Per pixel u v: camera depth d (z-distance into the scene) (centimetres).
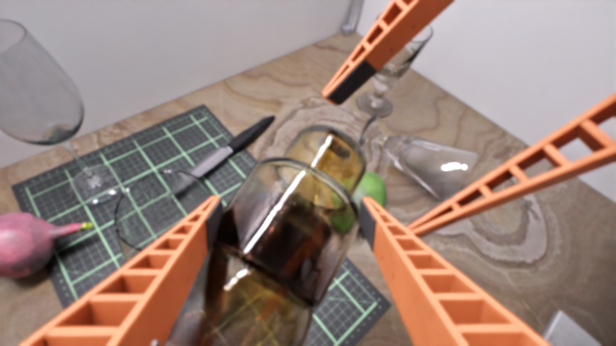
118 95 49.5
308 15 65.7
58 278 37.0
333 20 72.2
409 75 69.5
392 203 48.7
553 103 53.6
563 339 38.1
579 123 9.7
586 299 42.8
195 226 12.1
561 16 47.4
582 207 52.4
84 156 47.4
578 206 52.4
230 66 60.8
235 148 49.7
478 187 11.3
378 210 14.4
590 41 46.3
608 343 39.7
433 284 9.4
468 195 11.6
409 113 61.9
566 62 49.6
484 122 62.7
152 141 50.5
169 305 9.2
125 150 48.9
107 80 46.7
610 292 43.8
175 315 9.7
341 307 38.5
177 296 9.9
